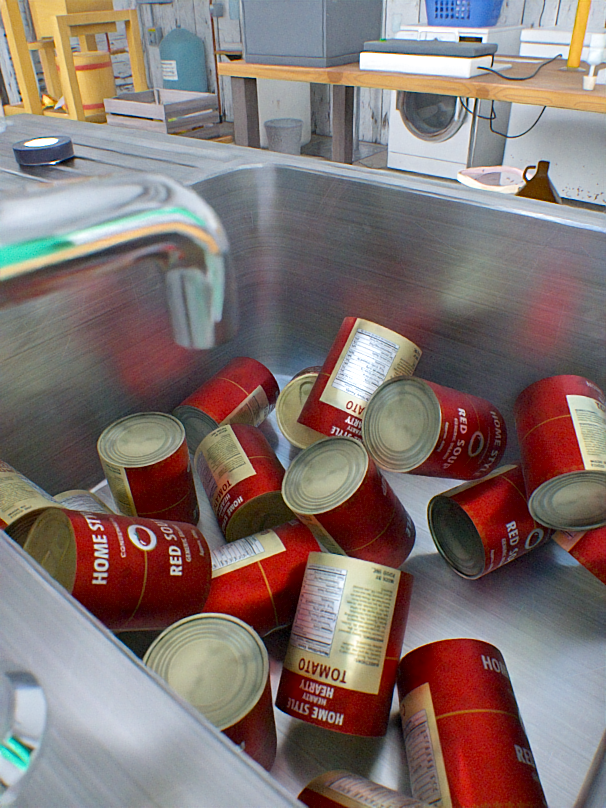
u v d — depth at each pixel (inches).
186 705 6.84
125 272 23.22
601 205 127.95
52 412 22.69
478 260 22.13
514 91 58.72
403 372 21.03
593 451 17.58
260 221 27.57
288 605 18.16
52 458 23.38
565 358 21.63
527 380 23.05
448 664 15.34
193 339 6.70
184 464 21.64
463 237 22.10
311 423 20.90
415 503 24.34
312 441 24.13
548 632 19.36
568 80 61.86
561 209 20.28
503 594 20.64
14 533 16.71
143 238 5.37
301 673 15.37
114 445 21.30
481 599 20.51
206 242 6.00
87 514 15.44
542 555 21.96
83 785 6.05
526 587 20.84
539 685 17.90
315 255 27.14
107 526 15.32
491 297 22.47
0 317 19.81
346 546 19.49
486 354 23.72
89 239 4.92
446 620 19.89
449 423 18.24
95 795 5.97
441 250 22.94
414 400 18.88
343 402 20.56
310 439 24.13
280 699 15.64
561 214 19.94
